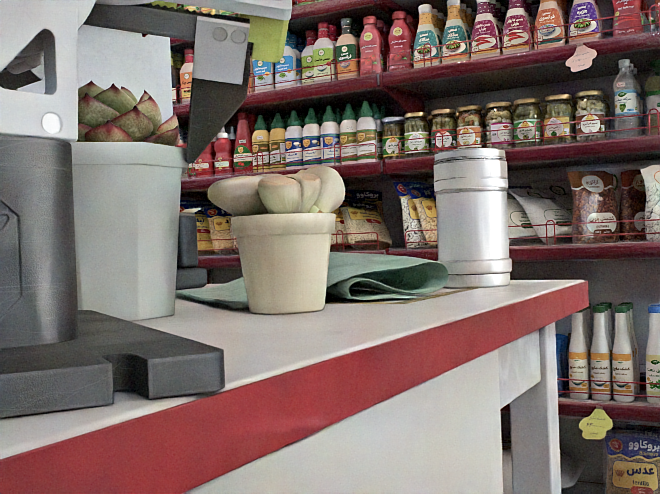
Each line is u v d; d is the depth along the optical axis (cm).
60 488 14.5
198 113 37.4
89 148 36.9
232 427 19.2
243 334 30.6
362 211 271.0
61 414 16.5
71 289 22.3
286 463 23.1
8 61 21.6
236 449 19.3
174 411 17.3
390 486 29.4
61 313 21.9
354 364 25.1
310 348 25.6
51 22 22.6
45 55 23.1
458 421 36.2
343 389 24.4
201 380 18.2
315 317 36.7
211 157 290.1
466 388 37.4
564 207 240.3
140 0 32.1
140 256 38.3
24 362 17.9
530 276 264.4
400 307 40.6
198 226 302.4
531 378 54.6
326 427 25.3
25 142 21.2
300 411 22.1
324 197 40.7
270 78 274.4
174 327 34.4
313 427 22.7
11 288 21.0
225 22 33.4
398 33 249.8
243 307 44.6
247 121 282.9
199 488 19.5
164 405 17.4
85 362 17.6
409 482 31.0
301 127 272.0
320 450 24.9
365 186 293.5
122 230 37.9
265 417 20.5
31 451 13.9
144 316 38.8
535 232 235.3
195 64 34.3
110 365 17.2
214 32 33.5
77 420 15.9
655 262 245.4
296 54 276.1
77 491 14.8
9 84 26.4
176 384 17.9
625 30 216.4
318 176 41.0
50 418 16.1
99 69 69.4
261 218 38.3
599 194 226.5
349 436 26.6
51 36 22.8
